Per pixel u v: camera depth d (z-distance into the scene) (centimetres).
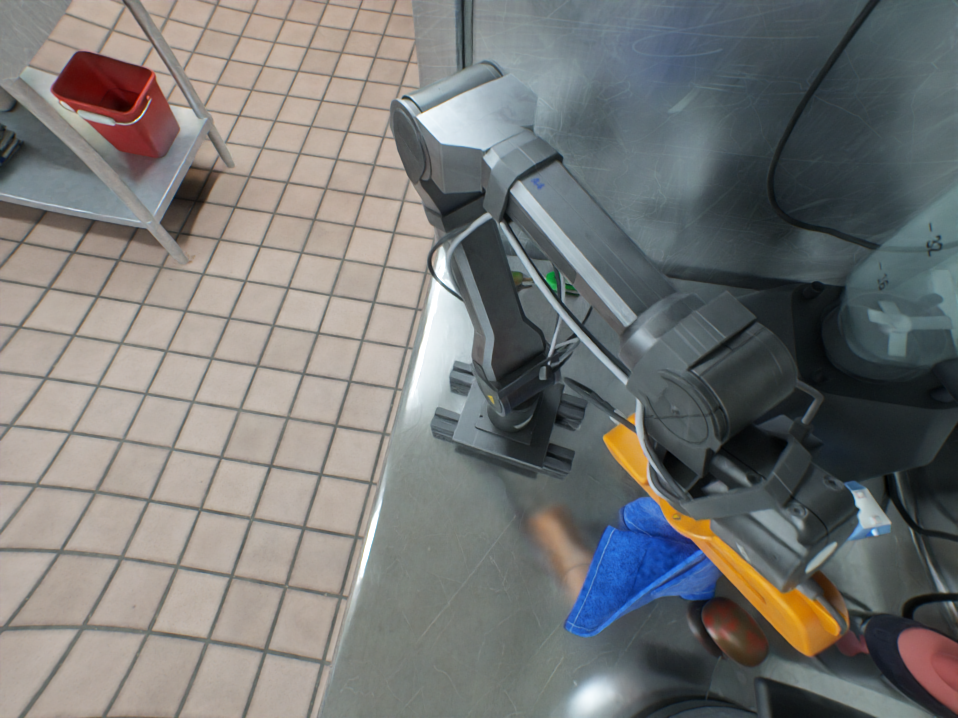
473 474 69.6
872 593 64.4
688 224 74.1
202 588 143.9
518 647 61.2
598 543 66.1
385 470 70.1
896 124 57.3
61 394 167.5
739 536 29.1
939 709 51.1
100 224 195.7
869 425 55.6
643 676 60.1
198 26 242.8
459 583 64.0
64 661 138.1
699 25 50.5
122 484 155.6
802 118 57.3
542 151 32.9
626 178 68.4
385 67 234.7
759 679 45.8
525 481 69.3
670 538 65.7
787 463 26.4
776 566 27.6
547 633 61.8
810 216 69.2
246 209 200.1
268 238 194.4
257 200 201.8
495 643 61.3
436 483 69.0
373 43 241.3
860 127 57.7
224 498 154.1
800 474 26.5
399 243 194.3
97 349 174.2
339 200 202.5
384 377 171.0
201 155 211.1
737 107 57.1
